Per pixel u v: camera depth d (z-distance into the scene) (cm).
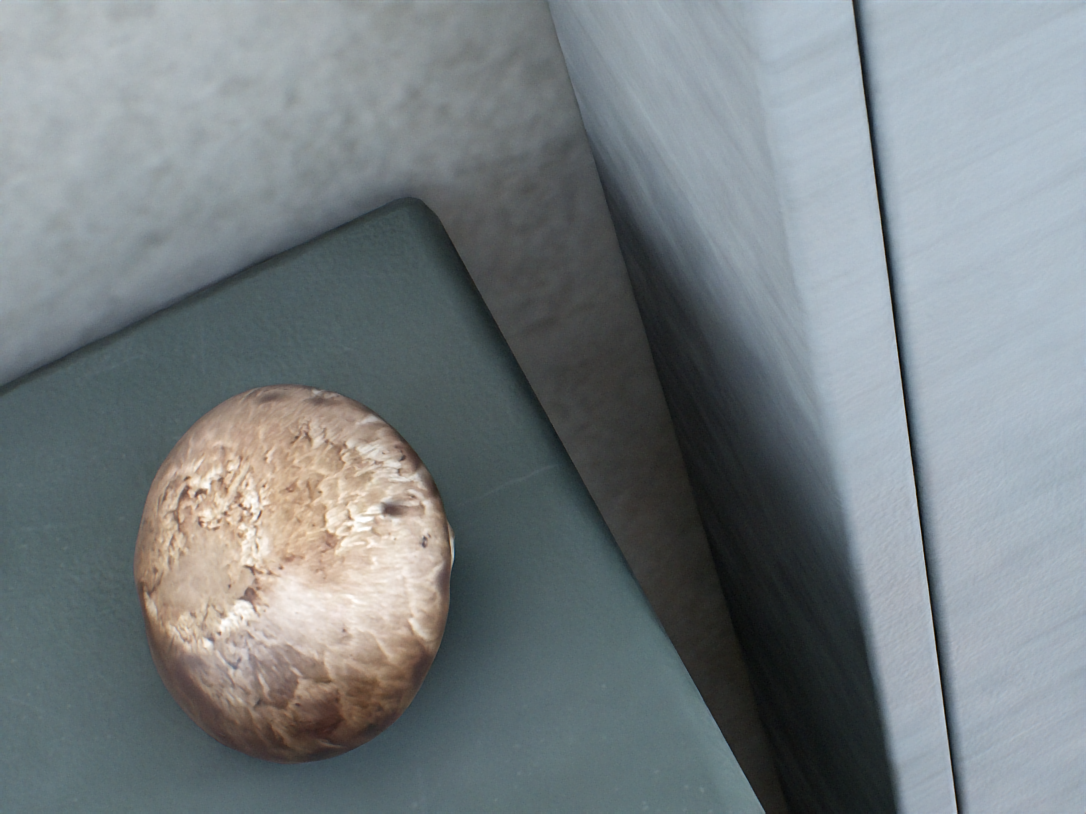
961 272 27.9
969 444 31.3
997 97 25.5
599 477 45.7
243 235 35.7
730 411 36.6
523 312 40.5
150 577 29.7
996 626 36.3
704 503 46.2
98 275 34.9
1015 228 27.7
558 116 36.9
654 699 30.7
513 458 32.9
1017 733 40.2
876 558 32.6
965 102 25.3
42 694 31.9
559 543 32.1
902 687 36.4
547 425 33.4
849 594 33.9
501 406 33.4
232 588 28.8
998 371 30.1
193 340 34.8
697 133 28.0
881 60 24.0
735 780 30.1
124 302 35.6
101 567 32.9
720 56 24.6
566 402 43.2
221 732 29.7
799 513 34.8
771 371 31.1
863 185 25.6
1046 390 31.1
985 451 31.7
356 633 28.5
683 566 50.0
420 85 35.0
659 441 45.7
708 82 25.9
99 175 33.3
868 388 29.0
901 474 31.1
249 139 34.2
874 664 35.4
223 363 34.5
